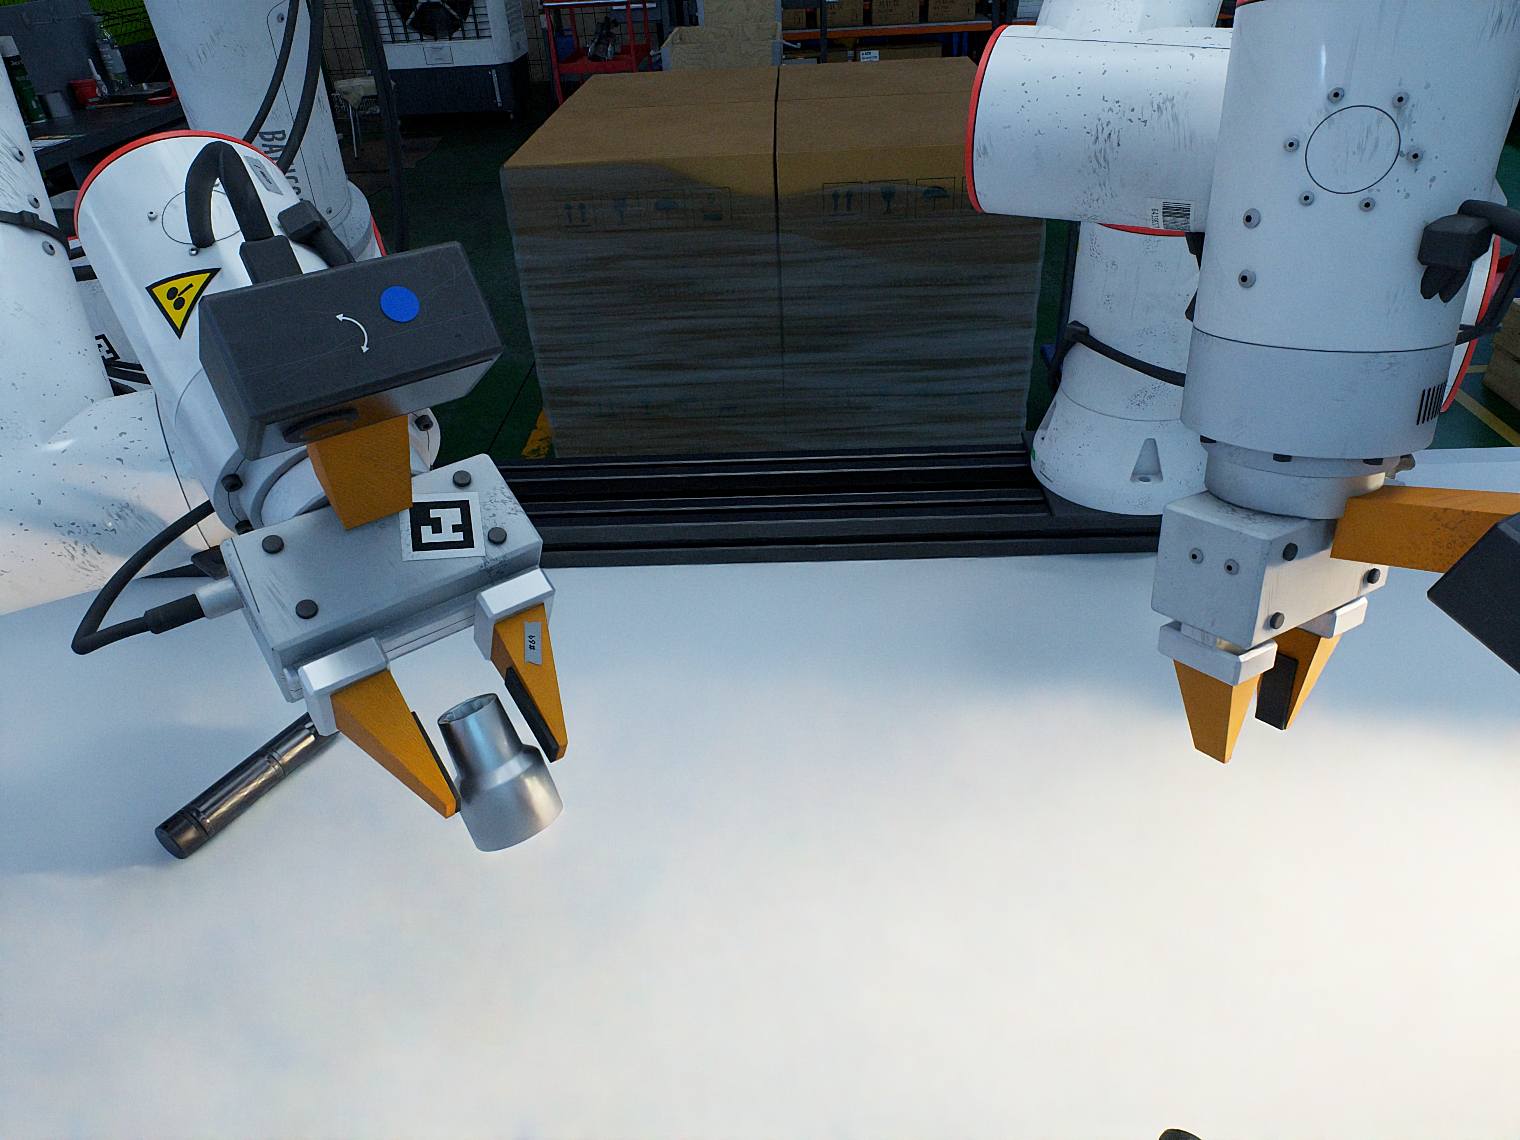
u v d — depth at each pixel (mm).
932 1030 482
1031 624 736
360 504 312
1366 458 315
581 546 821
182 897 568
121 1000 516
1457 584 290
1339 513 335
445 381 273
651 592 792
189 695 714
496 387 3281
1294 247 301
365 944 537
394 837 597
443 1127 455
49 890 577
